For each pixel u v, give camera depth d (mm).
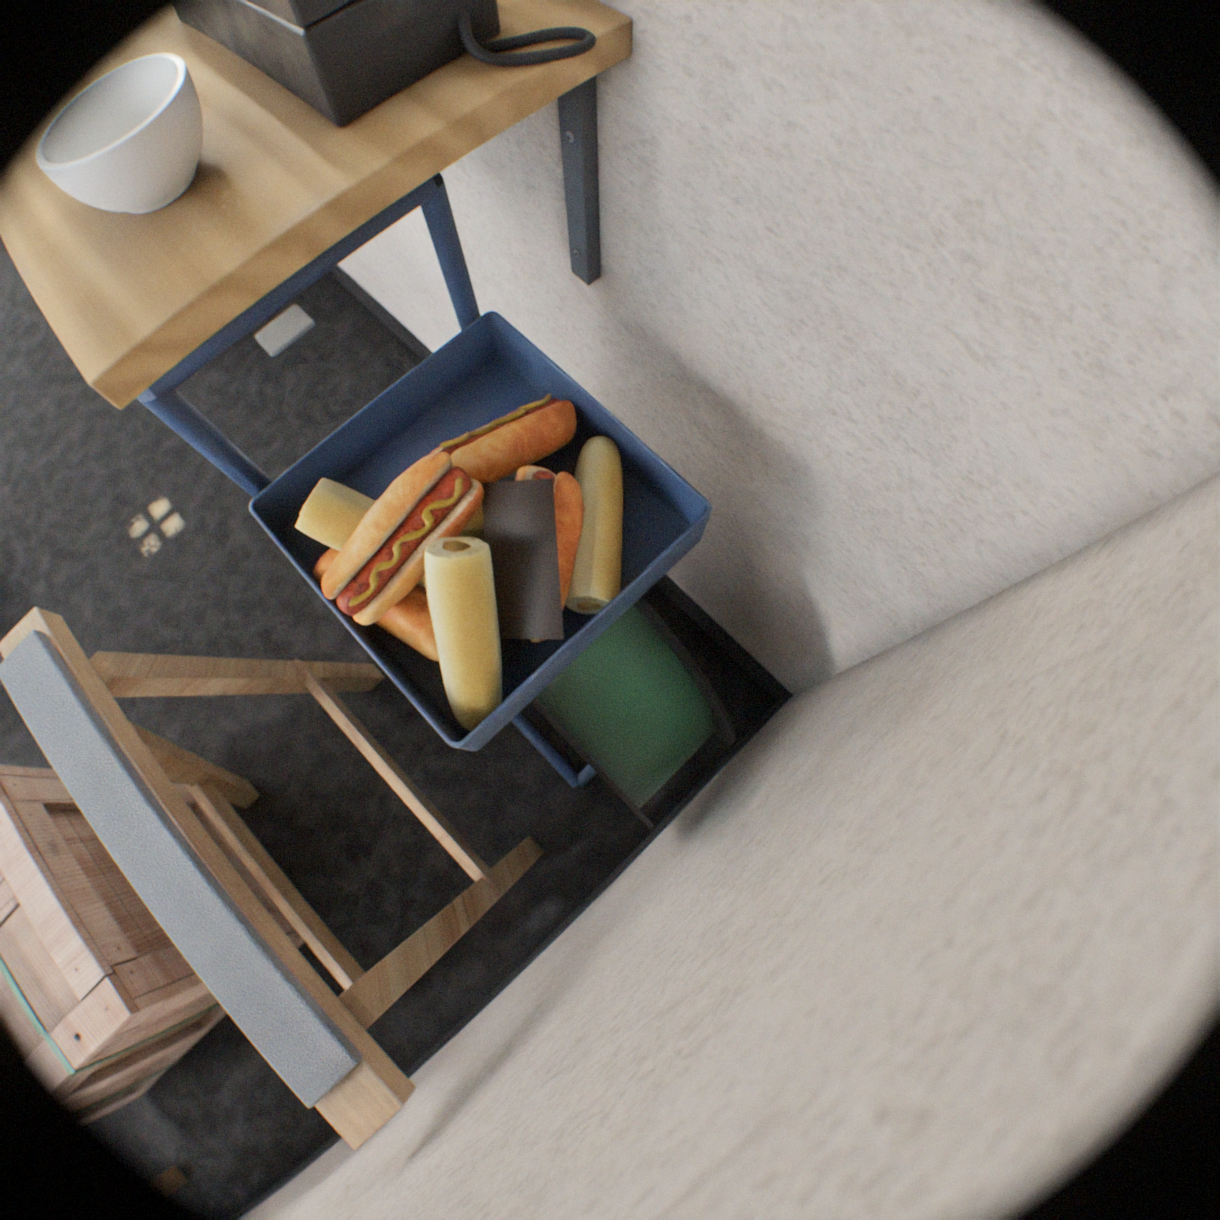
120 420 1562
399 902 1251
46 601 1429
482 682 521
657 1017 406
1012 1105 140
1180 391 319
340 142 379
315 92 365
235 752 1332
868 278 441
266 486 573
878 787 432
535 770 1319
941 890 259
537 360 617
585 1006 576
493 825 1291
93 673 707
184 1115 1125
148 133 307
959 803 311
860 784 470
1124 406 355
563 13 414
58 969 724
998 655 438
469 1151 455
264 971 572
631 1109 316
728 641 1317
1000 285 366
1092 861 192
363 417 592
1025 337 378
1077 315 340
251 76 404
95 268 357
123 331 342
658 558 544
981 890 234
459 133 394
